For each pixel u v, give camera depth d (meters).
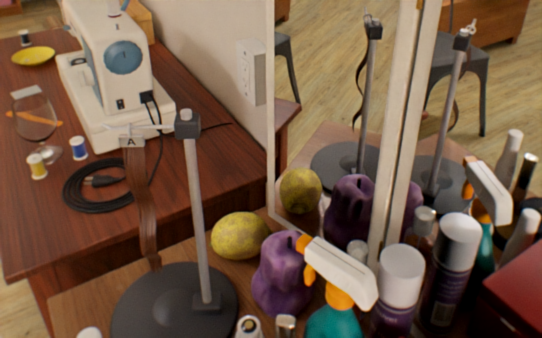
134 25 0.996
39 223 0.849
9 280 0.755
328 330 0.553
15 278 0.760
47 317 0.860
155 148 1.042
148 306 0.681
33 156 0.944
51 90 1.247
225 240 0.742
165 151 1.034
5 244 0.807
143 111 1.024
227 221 0.760
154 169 0.969
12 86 1.261
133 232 0.849
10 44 1.482
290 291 0.681
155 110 1.036
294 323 0.574
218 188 0.936
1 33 3.285
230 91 1.154
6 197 0.903
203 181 0.953
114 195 0.914
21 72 1.328
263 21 0.912
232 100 1.158
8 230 0.833
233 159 1.015
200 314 0.671
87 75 0.973
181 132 0.518
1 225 0.843
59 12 3.641
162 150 1.005
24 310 1.485
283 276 0.654
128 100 1.010
